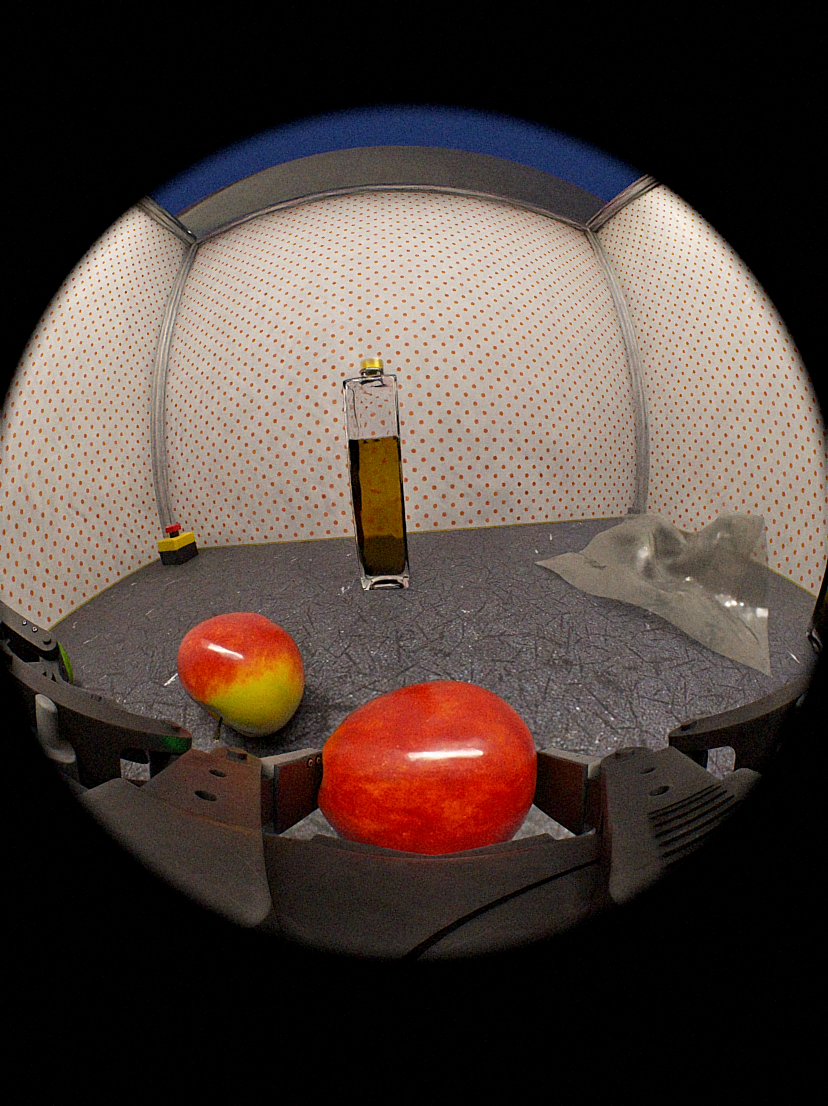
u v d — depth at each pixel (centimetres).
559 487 52.2
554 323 41.8
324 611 25.7
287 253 32.8
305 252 33.5
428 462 49.4
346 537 52.2
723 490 26.2
